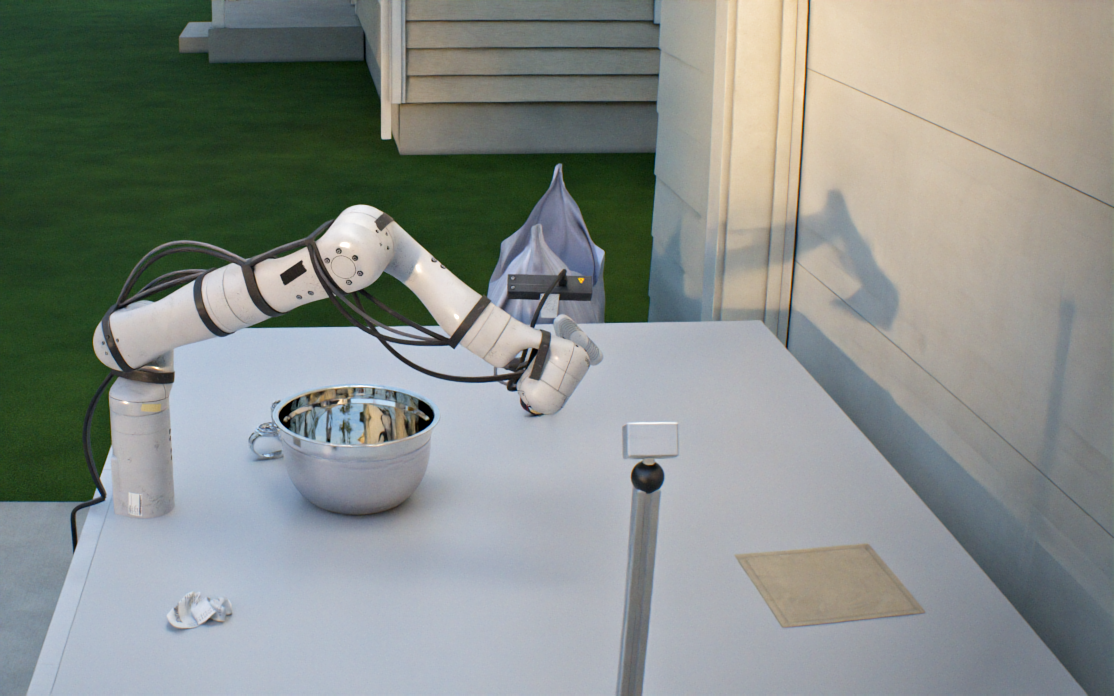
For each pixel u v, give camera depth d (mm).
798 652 1743
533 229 3242
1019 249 2141
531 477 2302
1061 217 2008
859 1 2796
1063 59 1981
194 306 2005
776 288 3288
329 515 2180
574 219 3923
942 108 2431
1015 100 2142
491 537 2097
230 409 2610
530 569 1997
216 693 1696
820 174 3067
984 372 2275
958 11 2335
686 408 2575
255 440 2366
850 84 2880
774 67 3161
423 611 1888
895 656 1715
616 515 2157
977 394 2305
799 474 2277
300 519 2167
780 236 3254
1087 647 1879
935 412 2478
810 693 1648
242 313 1973
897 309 2659
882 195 2721
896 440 2647
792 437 2428
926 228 2508
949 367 2421
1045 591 2024
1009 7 2142
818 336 3093
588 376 2749
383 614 1882
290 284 1918
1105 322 1870
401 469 2129
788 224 3245
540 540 2084
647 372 2763
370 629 1844
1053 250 2035
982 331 2279
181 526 2146
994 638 1735
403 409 2297
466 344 1893
